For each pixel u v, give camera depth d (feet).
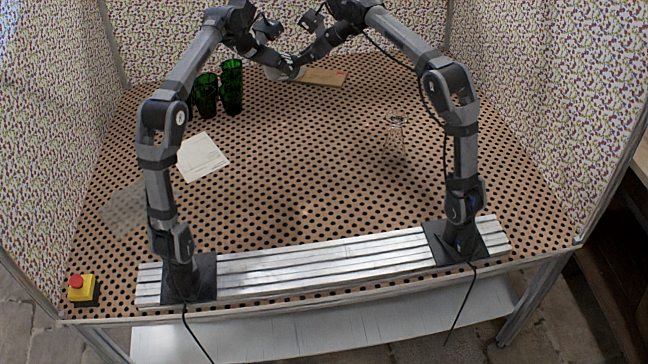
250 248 3.526
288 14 5.281
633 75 2.470
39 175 3.103
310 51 3.270
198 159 4.346
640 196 3.597
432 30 5.748
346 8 3.043
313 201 3.884
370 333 4.549
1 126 2.535
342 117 4.770
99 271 3.348
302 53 3.690
